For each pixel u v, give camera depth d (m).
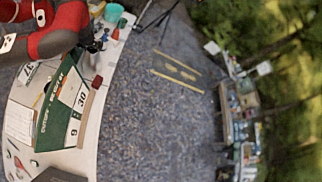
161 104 1.737
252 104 1.883
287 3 2.260
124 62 1.589
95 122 0.515
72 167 0.323
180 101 2.007
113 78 1.406
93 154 0.435
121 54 1.603
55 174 0.199
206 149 1.975
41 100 0.328
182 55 2.600
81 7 0.170
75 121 0.379
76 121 0.390
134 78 1.605
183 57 2.582
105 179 0.836
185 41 2.996
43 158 0.220
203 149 1.924
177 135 1.695
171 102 1.875
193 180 1.502
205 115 2.324
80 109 0.439
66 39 0.150
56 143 0.221
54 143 0.209
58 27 0.125
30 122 0.234
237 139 1.881
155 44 2.170
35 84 0.314
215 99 2.840
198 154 1.787
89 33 0.298
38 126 0.139
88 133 0.466
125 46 1.706
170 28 2.806
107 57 0.695
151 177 1.170
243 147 1.560
